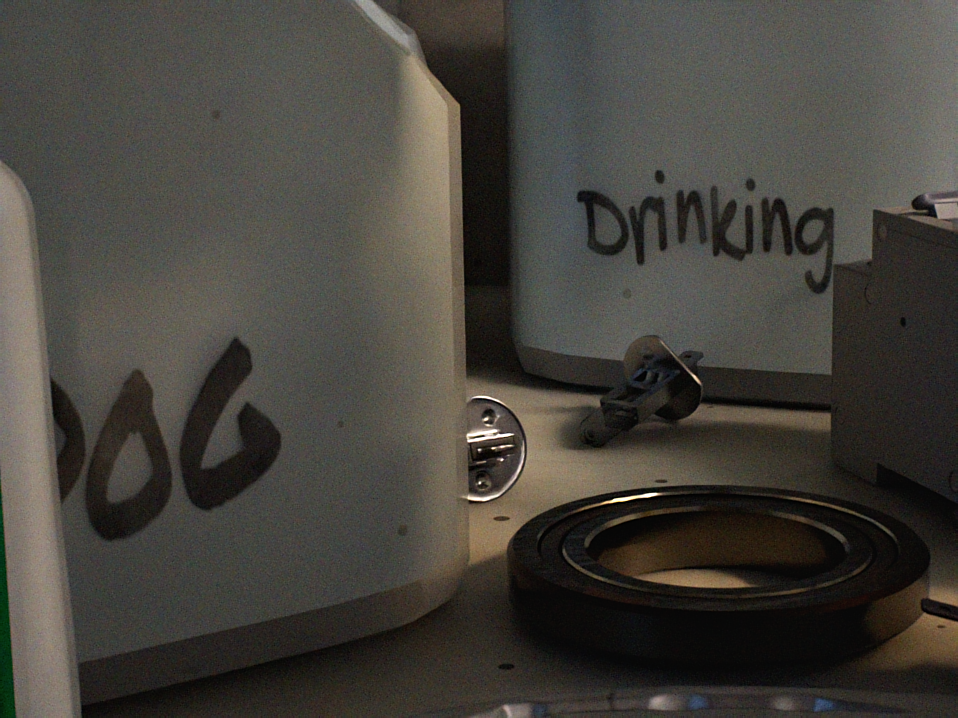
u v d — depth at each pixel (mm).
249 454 374
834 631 379
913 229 471
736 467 517
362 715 369
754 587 389
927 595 402
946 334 462
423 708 372
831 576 394
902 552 405
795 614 376
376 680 385
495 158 769
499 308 713
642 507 440
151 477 365
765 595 386
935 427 470
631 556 436
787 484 502
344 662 394
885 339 488
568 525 430
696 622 375
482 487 494
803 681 380
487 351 649
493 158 769
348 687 382
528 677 385
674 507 439
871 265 508
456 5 759
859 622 381
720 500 445
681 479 508
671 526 439
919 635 402
